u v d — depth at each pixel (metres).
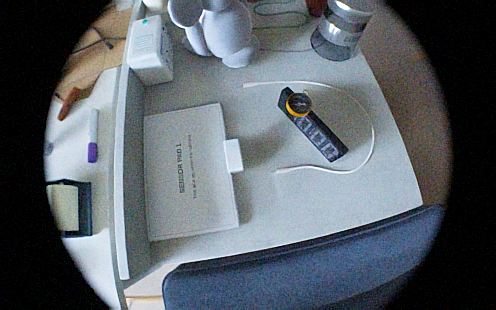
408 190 0.333
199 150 0.345
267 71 0.409
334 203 0.328
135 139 0.326
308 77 0.405
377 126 0.372
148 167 0.335
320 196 0.332
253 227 0.317
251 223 0.319
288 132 0.367
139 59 0.319
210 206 0.316
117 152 0.282
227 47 0.349
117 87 0.413
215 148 0.346
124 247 0.242
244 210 0.325
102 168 0.346
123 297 0.292
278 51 0.424
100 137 0.365
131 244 0.256
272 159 0.351
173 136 0.353
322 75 0.407
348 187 0.336
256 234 0.314
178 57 0.422
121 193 0.264
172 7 0.237
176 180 0.329
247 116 0.377
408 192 0.332
